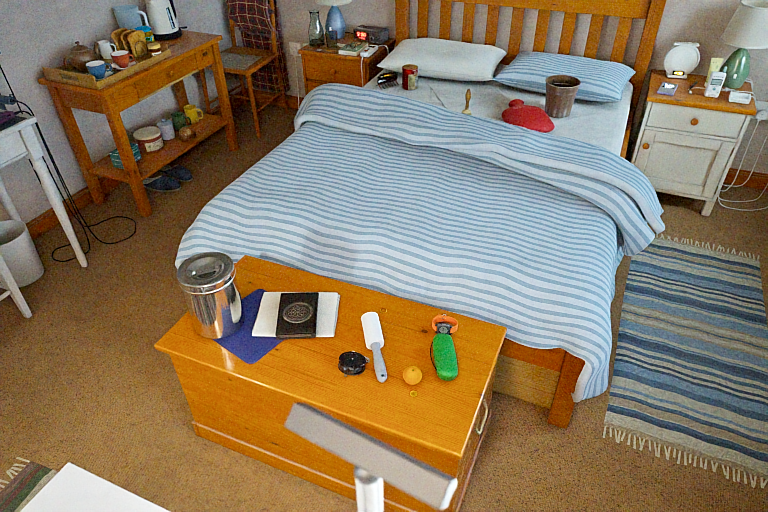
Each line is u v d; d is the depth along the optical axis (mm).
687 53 2823
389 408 1455
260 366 1572
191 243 2082
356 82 3336
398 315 1725
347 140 2423
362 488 550
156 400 2075
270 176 2182
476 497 1765
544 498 1759
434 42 3150
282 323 1652
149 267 2691
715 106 2637
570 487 1787
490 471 1833
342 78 3358
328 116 2532
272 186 2129
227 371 1562
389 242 1854
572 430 1951
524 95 2869
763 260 2672
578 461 1858
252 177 2176
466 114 2496
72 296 2535
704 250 2732
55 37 2751
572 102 2612
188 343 1645
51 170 2897
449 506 1563
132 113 3295
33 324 2398
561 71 2798
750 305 2425
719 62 2743
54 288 2580
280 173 2197
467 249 1805
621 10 2874
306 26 3722
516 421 1983
